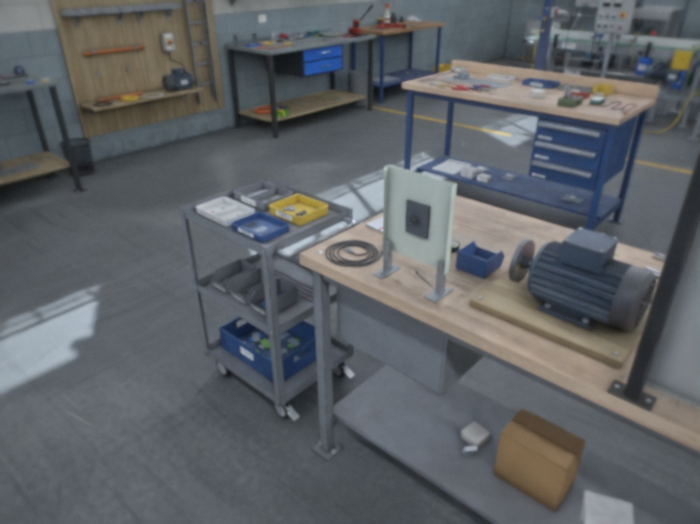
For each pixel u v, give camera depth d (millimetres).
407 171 1476
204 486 2051
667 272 1024
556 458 1677
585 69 8749
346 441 2239
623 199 3968
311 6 6657
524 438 1746
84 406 2418
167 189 4668
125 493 2025
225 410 2394
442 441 1995
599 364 1277
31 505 1982
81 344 2805
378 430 2042
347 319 1884
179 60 5584
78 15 4643
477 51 9803
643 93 3674
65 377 2585
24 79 4278
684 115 6245
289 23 6493
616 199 3963
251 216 2140
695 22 8384
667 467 2120
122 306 3108
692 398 1131
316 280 1802
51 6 4591
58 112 4305
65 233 3932
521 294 1503
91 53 4894
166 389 2511
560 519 1717
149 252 3675
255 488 2042
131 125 5427
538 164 3630
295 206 2270
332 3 6892
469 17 9268
